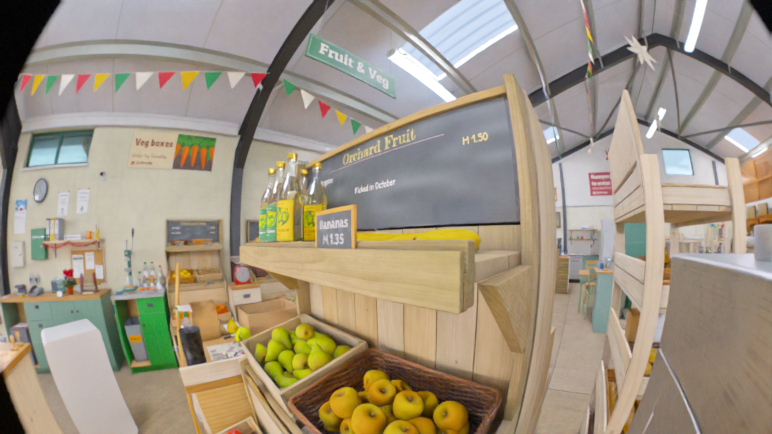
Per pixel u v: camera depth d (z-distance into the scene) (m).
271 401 0.547
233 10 1.185
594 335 2.664
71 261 0.870
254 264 0.605
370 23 2.002
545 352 0.675
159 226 1.979
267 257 0.521
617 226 1.047
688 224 0.635
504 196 0.452
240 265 2.529
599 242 6.273
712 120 2.083
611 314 1.021
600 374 0.984
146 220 1.825
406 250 0.247
